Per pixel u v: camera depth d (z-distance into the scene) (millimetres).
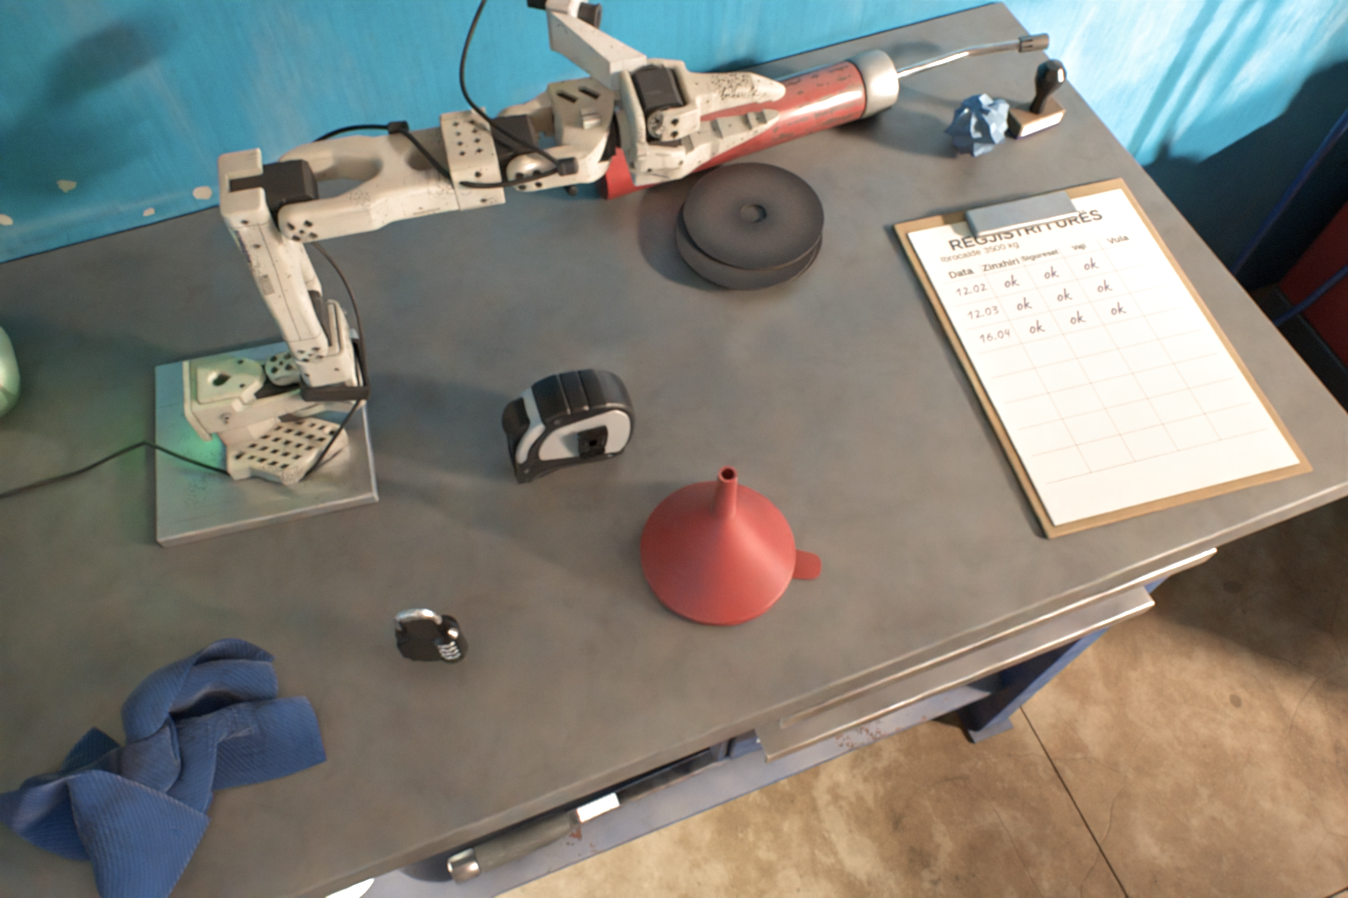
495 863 1277
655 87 604
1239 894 1467
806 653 726
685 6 939
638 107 598
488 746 691
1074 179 953
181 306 870
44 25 743
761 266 879
